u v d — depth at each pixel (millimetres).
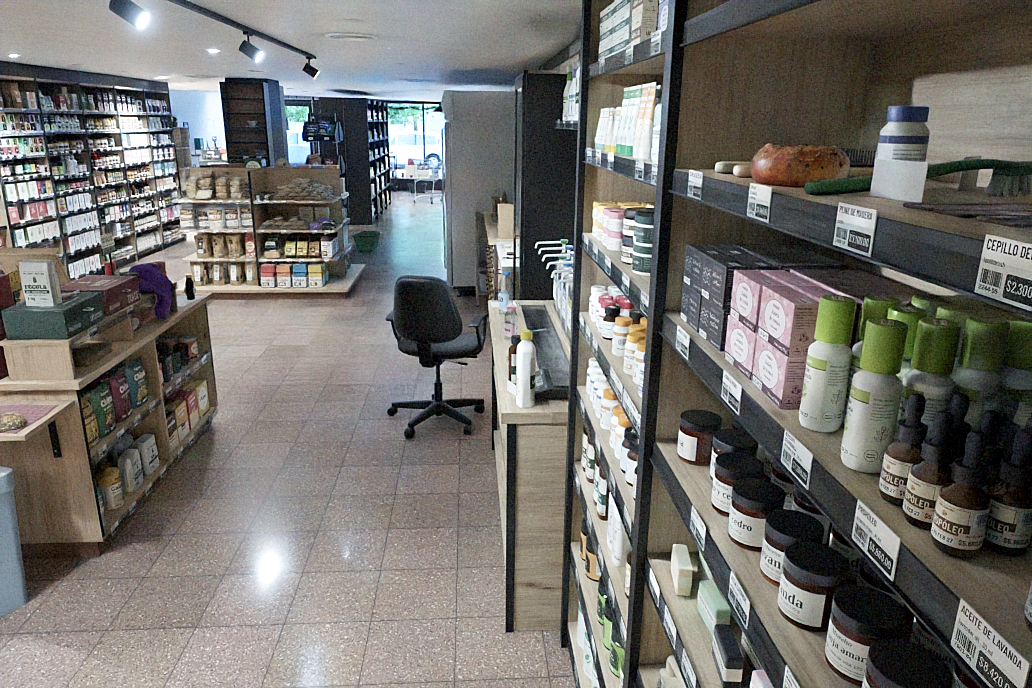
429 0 2978
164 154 10057
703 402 1293
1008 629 463
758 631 832
